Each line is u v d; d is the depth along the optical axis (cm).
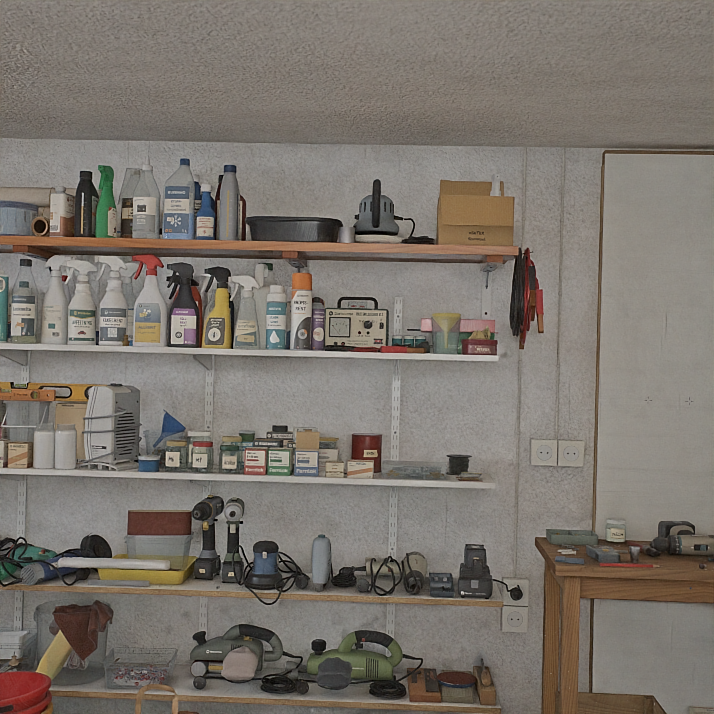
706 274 327.8
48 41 235.9
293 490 339.8
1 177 344.7
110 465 315.1
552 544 316.7
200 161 341.5
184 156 341.8
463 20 213.5
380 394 338.5
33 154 344.2
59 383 333.9
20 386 334.9
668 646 328.0
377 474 323.2
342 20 215.4
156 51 241.0
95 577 323.9
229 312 316.5
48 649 317.2
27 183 344.3
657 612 328.2
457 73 252.7
